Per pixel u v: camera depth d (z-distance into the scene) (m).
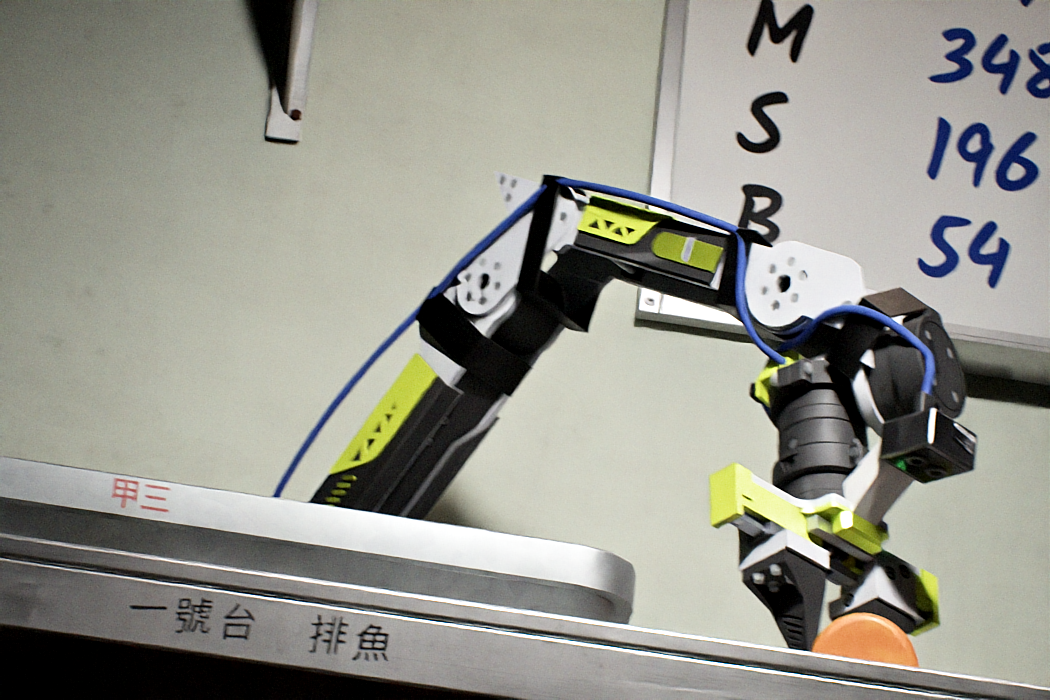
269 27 2.530
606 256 2.058
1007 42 2.570
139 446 2.405
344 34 2.535
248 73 2.515
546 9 2.559
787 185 2.509
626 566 1.712
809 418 1.914
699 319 2.461
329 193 2.488
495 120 2.523
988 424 2.478
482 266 2.114
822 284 1.935
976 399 2.484
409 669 1.539
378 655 1.540
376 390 2.438
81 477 1.680
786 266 1.957
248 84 2.512
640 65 2.551
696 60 2.538
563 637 1.553
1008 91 2.556
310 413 2.427
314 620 1.543
